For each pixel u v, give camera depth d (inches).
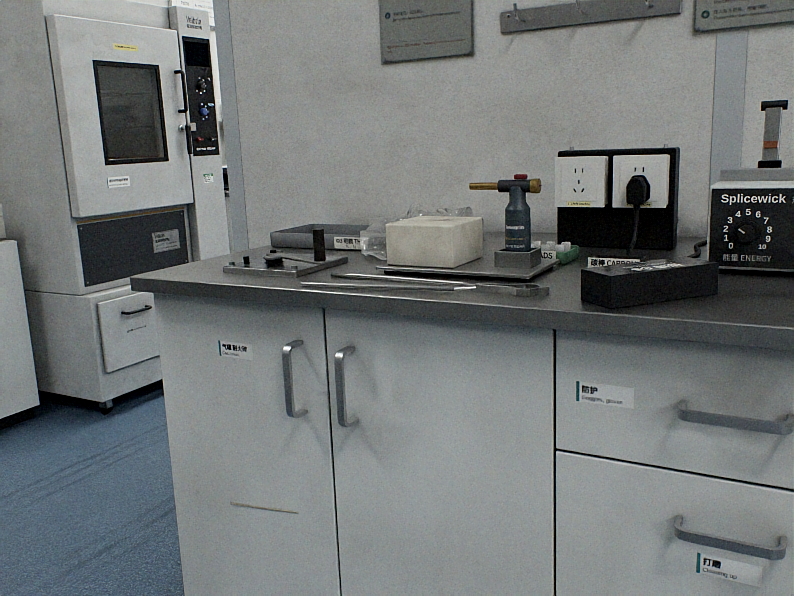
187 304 49.86
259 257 55.68
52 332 121.67
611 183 52.30
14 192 119.39
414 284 43.40
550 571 40.56
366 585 47.04
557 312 36.07
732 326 32.40
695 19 53.97
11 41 112.80
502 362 39.52
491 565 42.30
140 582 75.39
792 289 38.19
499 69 61.55
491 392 40.18
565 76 59.10
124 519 88.10
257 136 74.73
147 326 124.99
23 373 118.38
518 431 39.86
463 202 65.36
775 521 34.46
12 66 113.79
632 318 34.40
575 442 38.41
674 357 35.19
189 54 130.00
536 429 39.33
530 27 59.45
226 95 75.51
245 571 52.10
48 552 81.77
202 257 135.84
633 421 36.73
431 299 39.35
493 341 39.54
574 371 37.70
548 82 59.83
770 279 40.76
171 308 50.65
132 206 121.64
